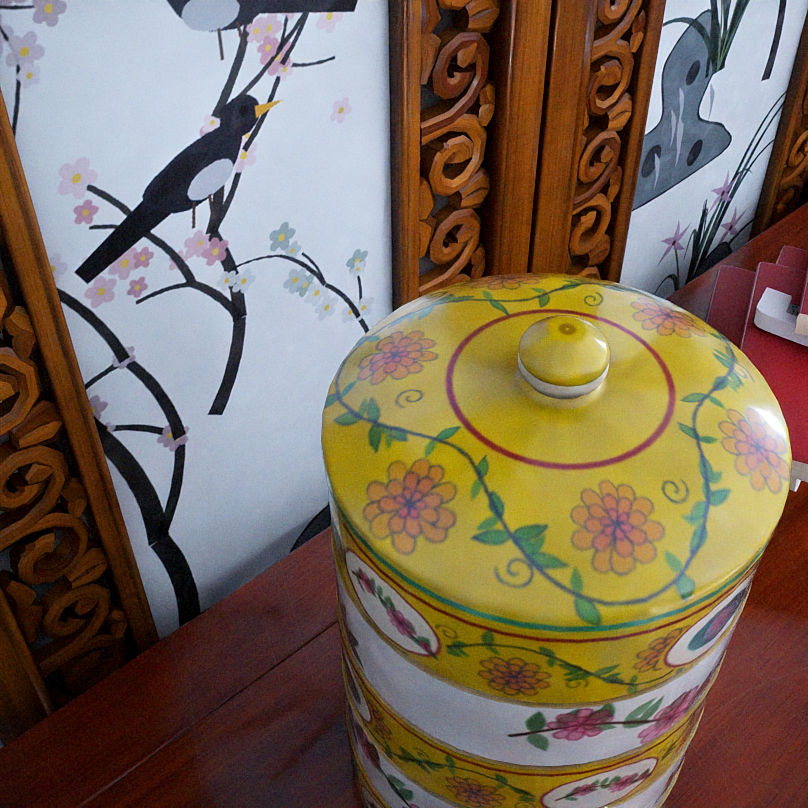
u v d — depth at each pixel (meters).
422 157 0.731
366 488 0.428
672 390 0.445
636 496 0.408
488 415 0.434
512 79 0.721
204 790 0.651
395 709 0.498
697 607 0.410
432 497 0.415
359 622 0.480
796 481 0.806
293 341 0.736
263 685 0.701
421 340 0.469
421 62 0.664
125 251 0.597
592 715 0.447
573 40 0.740
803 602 0.743
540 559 0.399
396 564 0.414
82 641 0.743
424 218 0.749
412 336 0.473
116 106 0.543
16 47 0.489
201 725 0.681
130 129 0.556
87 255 0.581
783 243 1.023
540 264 0.867
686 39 0.864
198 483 0.749
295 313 0.722
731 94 0.961
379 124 0.679
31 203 0.526
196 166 0.599
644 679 0.438
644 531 0.402
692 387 0.447
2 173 0.507
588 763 0.481
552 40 0.728
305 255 0.698
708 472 0.419
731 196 1.071
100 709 0.688
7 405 0.598
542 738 0.460
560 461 0.418
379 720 0.521
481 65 0.703
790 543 0.778
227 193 0.625
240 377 0.719
